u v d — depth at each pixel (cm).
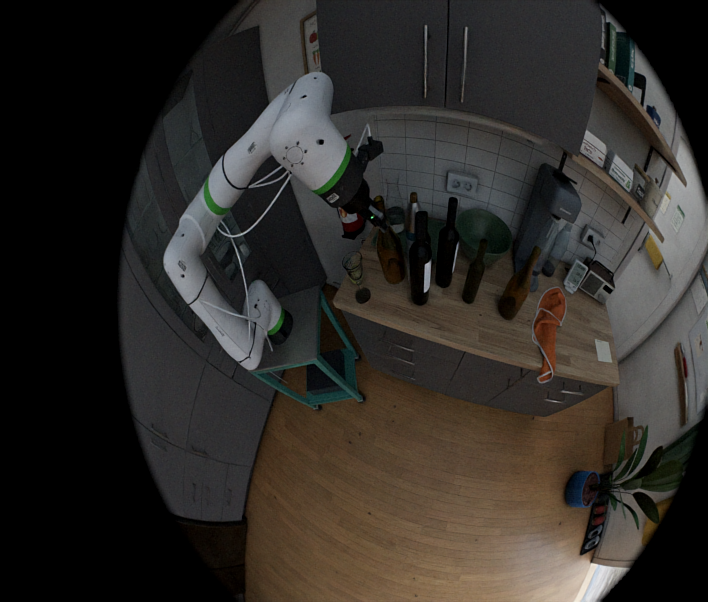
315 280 168.1
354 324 90.6
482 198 85.3
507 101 30.9
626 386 103.6
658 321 65.2
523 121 32.7
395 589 61.2
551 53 16.4
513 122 34.1
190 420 39.0
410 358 98.3
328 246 150.2
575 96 20.8
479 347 66.0
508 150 64.4
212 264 58.8
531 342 66.2
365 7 17.8
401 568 73.0
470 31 20.8
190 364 46.2
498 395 102.4
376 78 34.5
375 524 92.1
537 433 121.0
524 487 100.4
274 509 81.8
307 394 118.5
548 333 65.2
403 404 138.9
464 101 34.8
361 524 91.0
